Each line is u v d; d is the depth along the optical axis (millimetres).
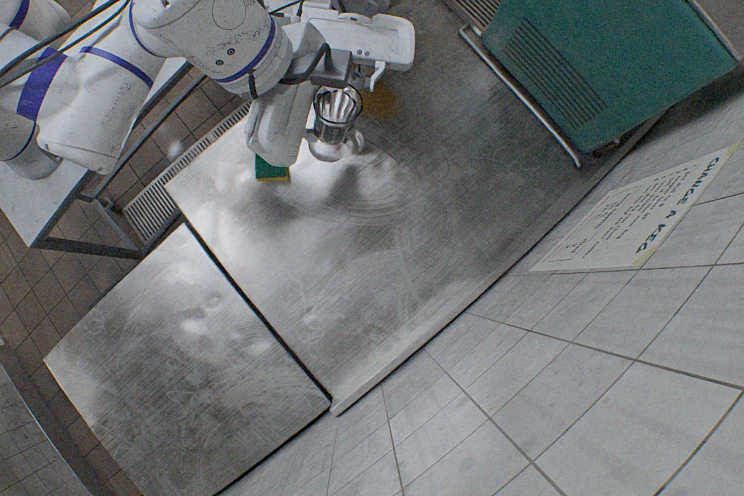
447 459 340
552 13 639
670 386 207
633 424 207
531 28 712
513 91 886
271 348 849
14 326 1637
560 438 251
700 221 329
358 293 857
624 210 526
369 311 855
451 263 862
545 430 272
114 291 856
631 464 183
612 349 292
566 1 592
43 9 664
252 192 873
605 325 331
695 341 218
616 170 760
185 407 838
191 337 850
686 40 454
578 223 661
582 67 676
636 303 317
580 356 322
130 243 1464
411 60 615
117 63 407
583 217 677
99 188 1480
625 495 168
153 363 845
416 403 527
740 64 593
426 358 684
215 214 869
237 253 863
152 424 834
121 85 417
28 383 1592
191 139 1701
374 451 478
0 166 885
